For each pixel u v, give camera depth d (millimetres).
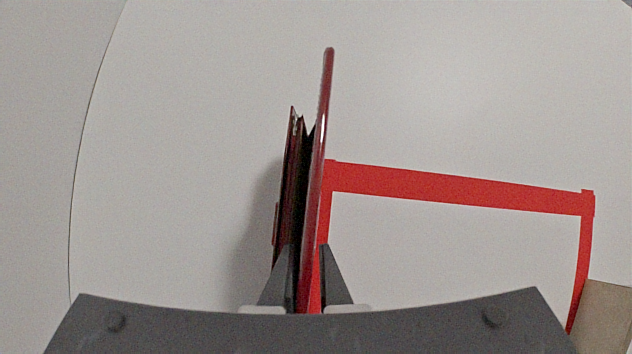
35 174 240
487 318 54
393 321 58
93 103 323
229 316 60
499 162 301
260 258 296
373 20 324
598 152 298
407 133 307
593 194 292
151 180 308
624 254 279
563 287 280
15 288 196
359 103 312
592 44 318
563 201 293
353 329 57
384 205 299
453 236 293
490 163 301
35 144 235
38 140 240
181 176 308
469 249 291
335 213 300
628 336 168
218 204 303
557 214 292
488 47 318
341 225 298
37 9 184
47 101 244
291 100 314
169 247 299
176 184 307
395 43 320
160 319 57
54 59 239
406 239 295
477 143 304
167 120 316
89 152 315
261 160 308
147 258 298
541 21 323
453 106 309
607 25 324
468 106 309
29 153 227
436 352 50
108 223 304
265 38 324
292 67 319
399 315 60
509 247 290
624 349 166
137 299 293
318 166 104
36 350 207
